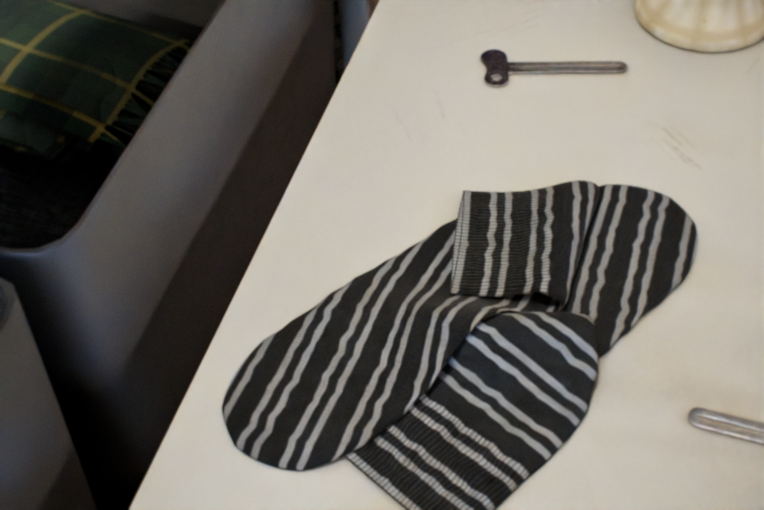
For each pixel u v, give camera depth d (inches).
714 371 17.86
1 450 16.38
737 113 22.26
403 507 16.41
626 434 17.11
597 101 22.73
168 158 19.90
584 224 19.57
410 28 24.82
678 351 18.18
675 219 20.10
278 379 18.05
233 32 21.85
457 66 23.77
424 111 22.77
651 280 19.11
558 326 17.63
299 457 16.99
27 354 16.54
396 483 16.60
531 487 16.54
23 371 16.51
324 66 29.31
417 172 21.50
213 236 23.29
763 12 23.90
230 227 24.30
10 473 16.82
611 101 22.71
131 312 19.72
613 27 24.48
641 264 19.38
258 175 25.54
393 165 21.67
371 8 30.44
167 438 17.50
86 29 27.87
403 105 22.94
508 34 24.49
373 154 21.92
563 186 20.34
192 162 21.14
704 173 21.09
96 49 26.98
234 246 24.88
